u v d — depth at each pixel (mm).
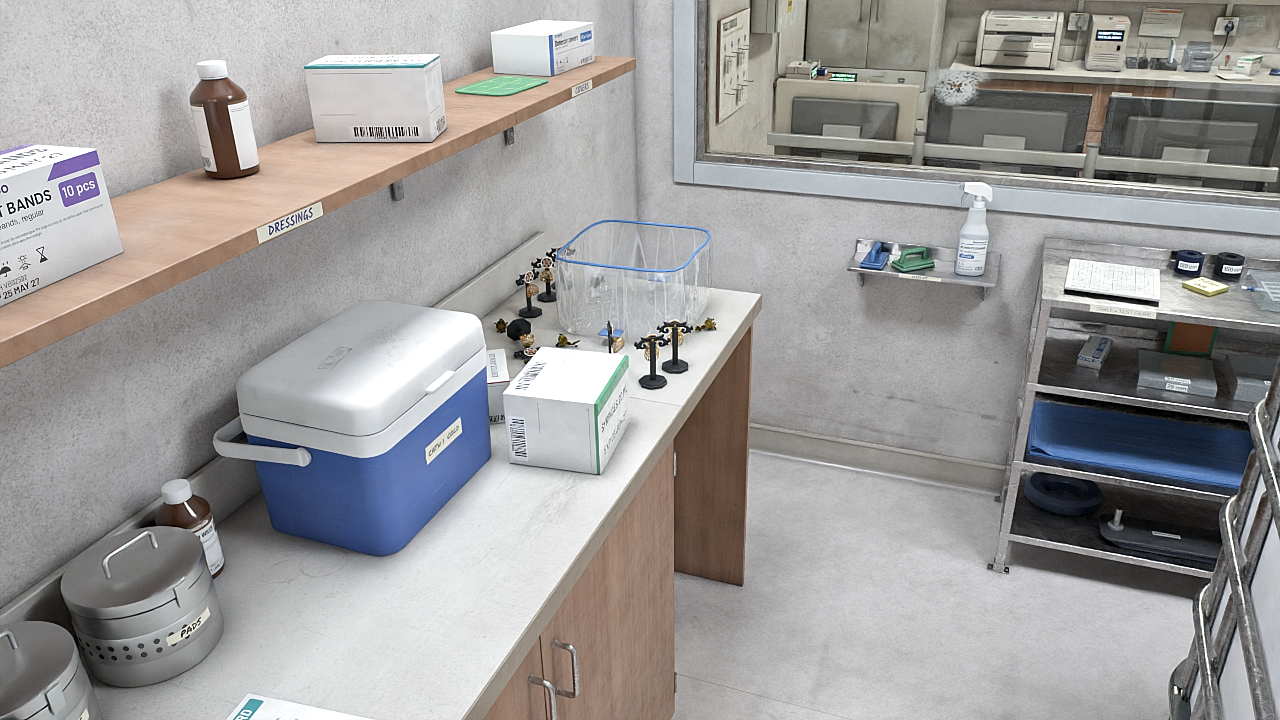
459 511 1593
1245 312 2341
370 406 1375
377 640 1325
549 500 1617
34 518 1280
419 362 1482
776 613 2684
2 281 974
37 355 1251
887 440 3241
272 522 1548
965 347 3008
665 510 1952
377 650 1308
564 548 1500
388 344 1540
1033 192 2731
